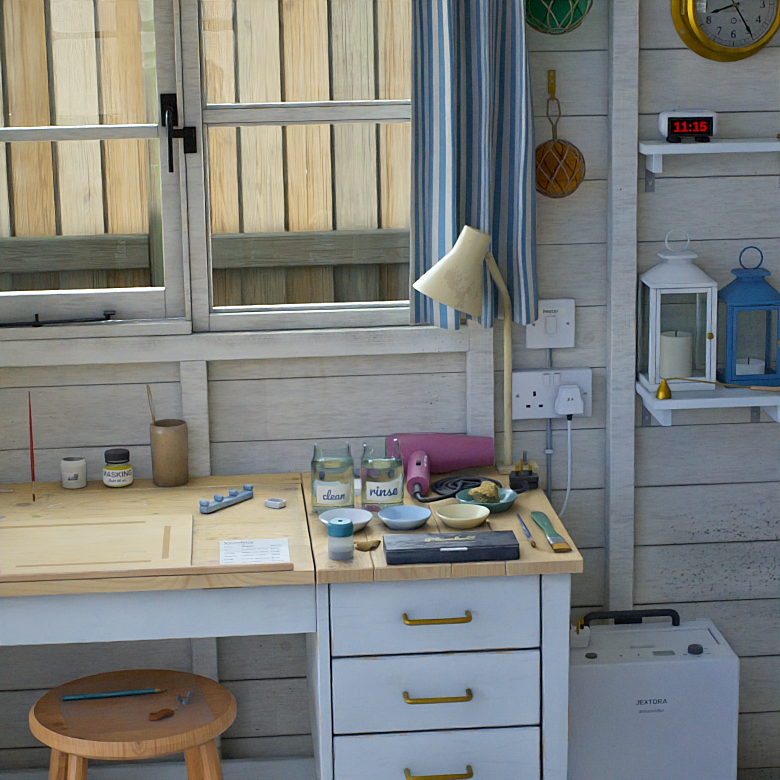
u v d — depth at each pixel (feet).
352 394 11.667
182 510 10.860
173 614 9.882
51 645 11.845
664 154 11.511
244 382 11.598
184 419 11.464
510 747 10.166
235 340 11.389
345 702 10.037
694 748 11.144
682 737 11.124
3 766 11.986
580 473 11.888
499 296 11.413
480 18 10.862
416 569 9.847
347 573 9.822
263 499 11.045
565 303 11.574
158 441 11.262
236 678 11.987
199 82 11.121
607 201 11.534
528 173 11.043
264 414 11.649
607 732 11.079
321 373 11.624
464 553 9.879
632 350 11.598
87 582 9.720
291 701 12.048
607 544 11.909
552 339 11.614
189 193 11.250
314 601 9.928
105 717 10.083
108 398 11.551
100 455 11.619
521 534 10.325
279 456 11.710
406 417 11.725
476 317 11.308
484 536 10.026
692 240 11.652
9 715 11.919
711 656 11.084
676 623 11.570
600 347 11.730
